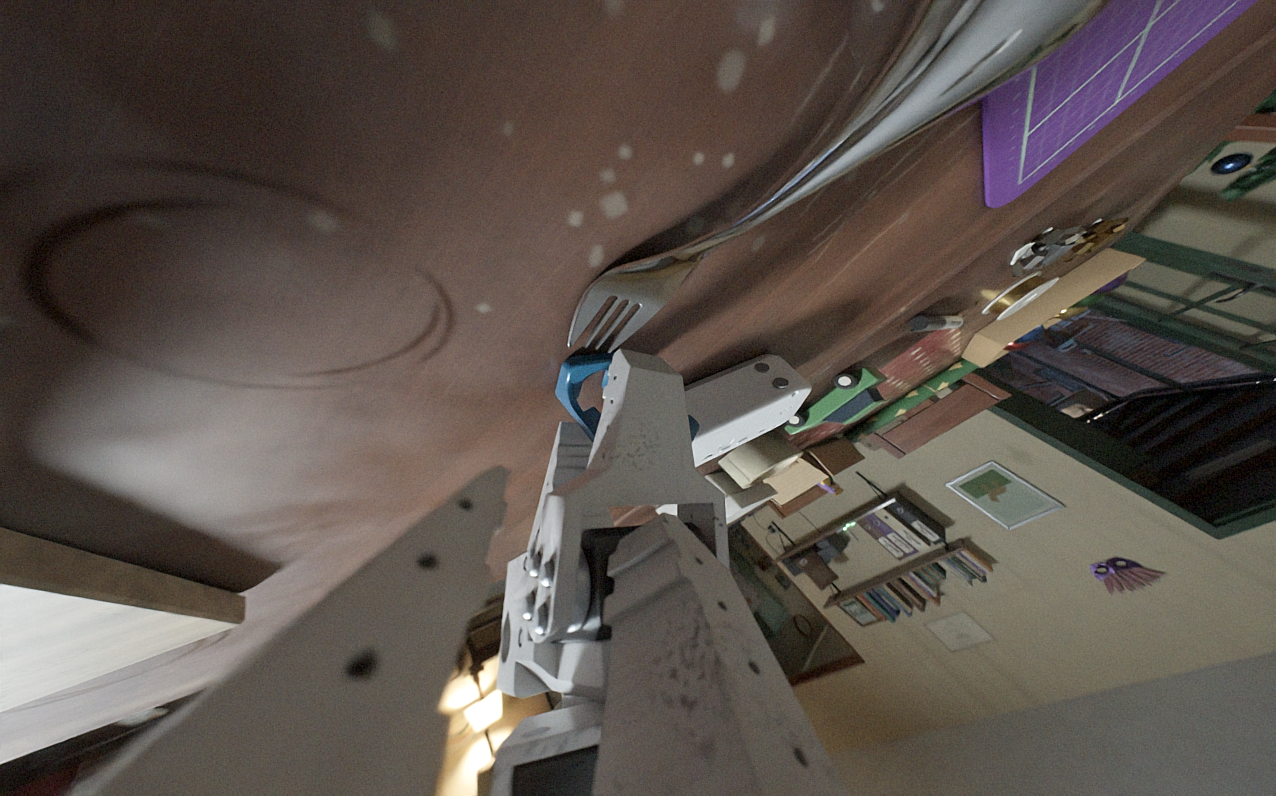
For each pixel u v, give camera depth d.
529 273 0.100
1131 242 1.386
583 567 0.073
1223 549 1.687
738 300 0.164
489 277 0.095
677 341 0.168
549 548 0.075
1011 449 2.162
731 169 0.104
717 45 0.077
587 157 0.083
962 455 2.294
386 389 0.109
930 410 1.075
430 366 0.110
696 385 0.208
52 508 0.090
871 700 2.404
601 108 0.076
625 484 0.082
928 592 2.167
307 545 0.158
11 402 0.069
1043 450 2.082
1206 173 1.611
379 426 0.120
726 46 0.078
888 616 2.266
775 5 0.076
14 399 0.069
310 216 0.068
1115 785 1.442
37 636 0.102
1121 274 0.523
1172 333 1.833
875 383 0.367
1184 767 1.375
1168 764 1.411
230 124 0.054
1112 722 1.672
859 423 0.919
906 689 2.304
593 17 0.064
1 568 0.082
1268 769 1.245
